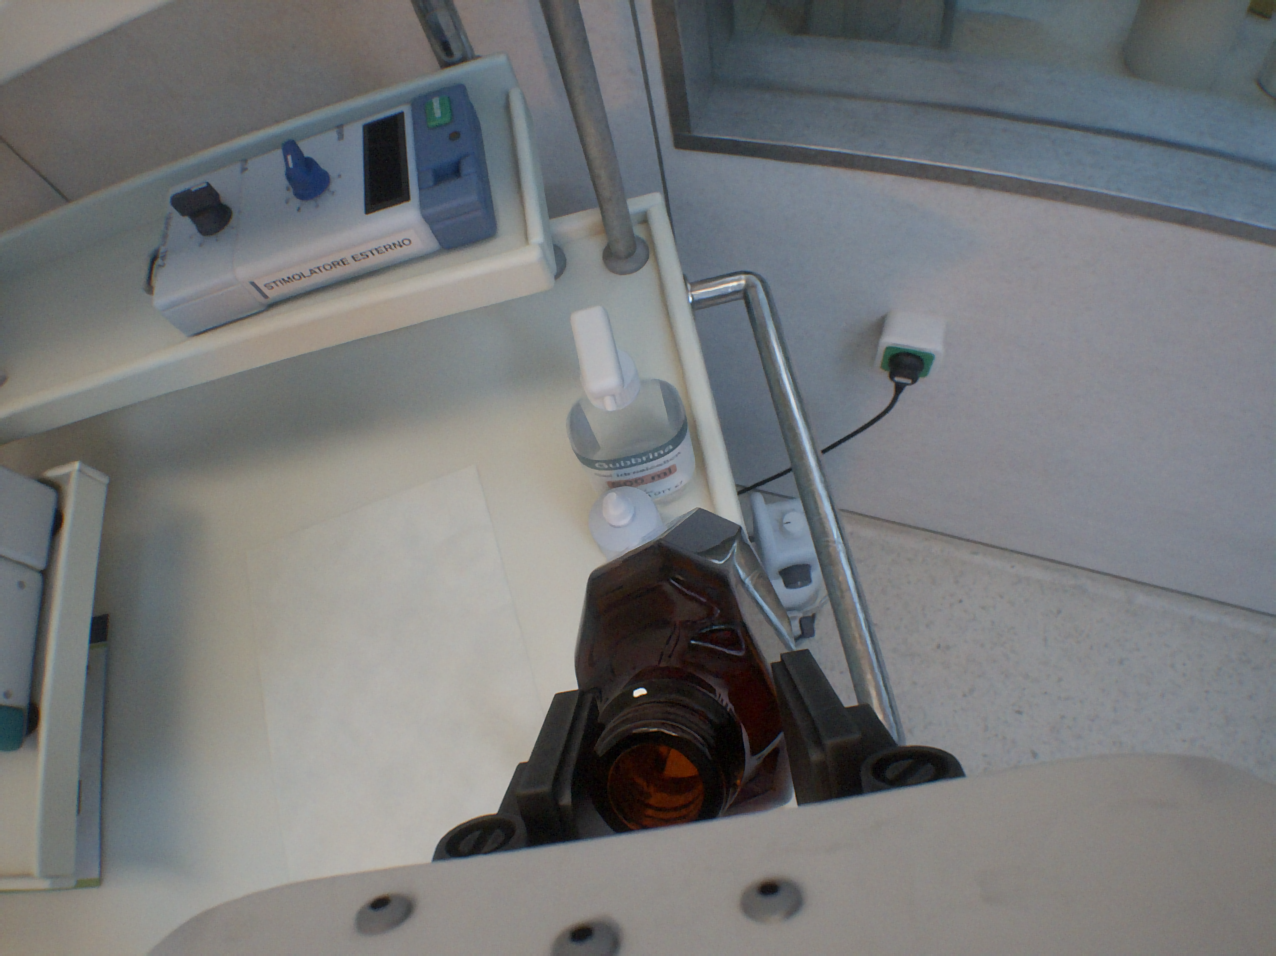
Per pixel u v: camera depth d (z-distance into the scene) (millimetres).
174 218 445
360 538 585
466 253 433
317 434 634
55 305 497
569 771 104
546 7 419
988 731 1324
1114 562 1281
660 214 631
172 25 781
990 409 984
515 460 586
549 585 541
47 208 1264
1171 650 1306
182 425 670
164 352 436
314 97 838
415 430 616
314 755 524
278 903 60
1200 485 961
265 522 610
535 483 575
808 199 749
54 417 464
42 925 511
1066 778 54
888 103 684
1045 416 953
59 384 447
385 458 611
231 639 574
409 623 550
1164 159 605
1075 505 1142
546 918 51
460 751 506
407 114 437
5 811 413
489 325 643
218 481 636
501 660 525
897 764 90
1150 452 937
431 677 530
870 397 1061
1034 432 997
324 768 519
